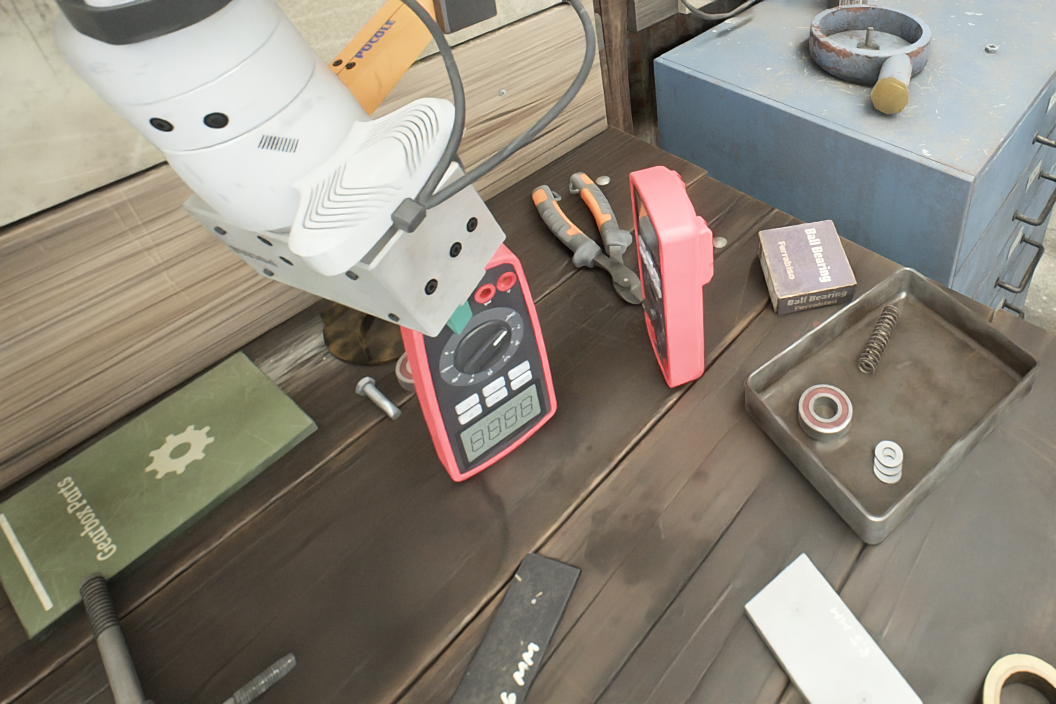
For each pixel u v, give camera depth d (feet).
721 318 2.059
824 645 1.334
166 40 0.801
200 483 1.603
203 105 0.867
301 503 1.591
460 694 1.279
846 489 1.506
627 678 1.312
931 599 1.425
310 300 2.089
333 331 1.995
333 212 0.925
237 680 1.307
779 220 2.439
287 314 2.043
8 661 1.334
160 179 1.674
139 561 1.474
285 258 1.129
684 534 1.535
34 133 1.471
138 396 1.786
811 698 1.264
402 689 1.299
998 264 3.502
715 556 1.496
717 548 1.510
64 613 1.380
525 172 2.636
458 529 1.542
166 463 1.645
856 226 2.793
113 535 1.505
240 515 1.569
